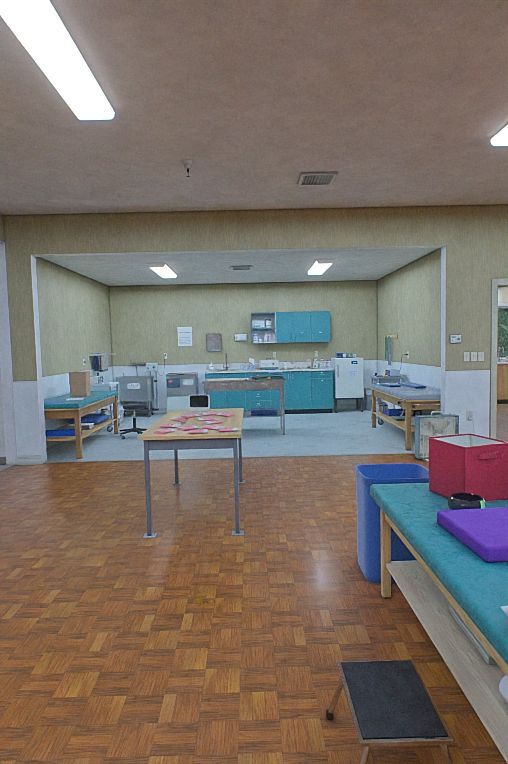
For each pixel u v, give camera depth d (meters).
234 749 1.737
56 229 5.960
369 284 10.402
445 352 6.111
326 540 3.560
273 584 2.926
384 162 4.499
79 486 5.113
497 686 1.733
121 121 3.561
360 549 3.078
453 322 6.085
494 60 2.896
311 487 4.880
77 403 6.345
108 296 10.335
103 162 4.337
